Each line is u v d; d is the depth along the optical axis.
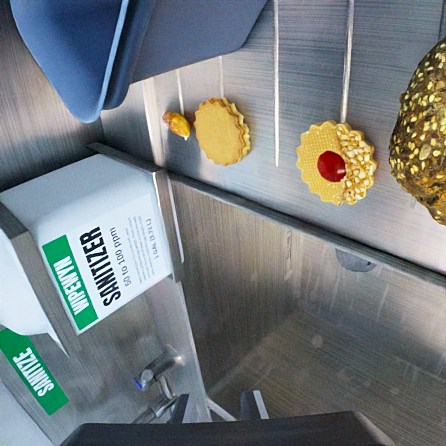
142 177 0.372
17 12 0.210
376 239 0.279
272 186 0.326
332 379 0.684
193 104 0.345
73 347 0.347
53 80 0.210
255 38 0.267
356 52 0.224
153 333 0.664
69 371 0.530
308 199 0.306
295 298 0.825
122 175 0.370
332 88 0.247
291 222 0.320
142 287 0.405
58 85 0.210
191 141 0.371
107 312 0.375
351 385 0.670
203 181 0.388
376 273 0.657
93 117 0.193
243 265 0.613
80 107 0.206
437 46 0.175
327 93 0.251
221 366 0.668
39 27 0.214
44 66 0.212
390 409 0.622
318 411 0.628
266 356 0.737
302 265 0.776
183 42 0.216
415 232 0.254
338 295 0.746
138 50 0.173
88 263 0.338
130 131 0.413
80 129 0.432
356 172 0.249
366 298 0.699
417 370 0.687
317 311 0.811
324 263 0.731
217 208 0.513
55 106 0.397
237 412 0.632
